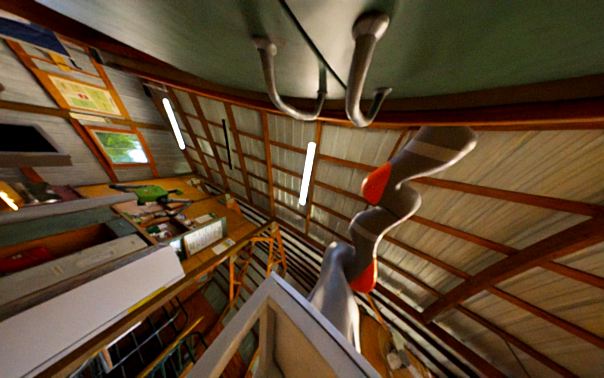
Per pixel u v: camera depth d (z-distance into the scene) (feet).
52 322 4.804
